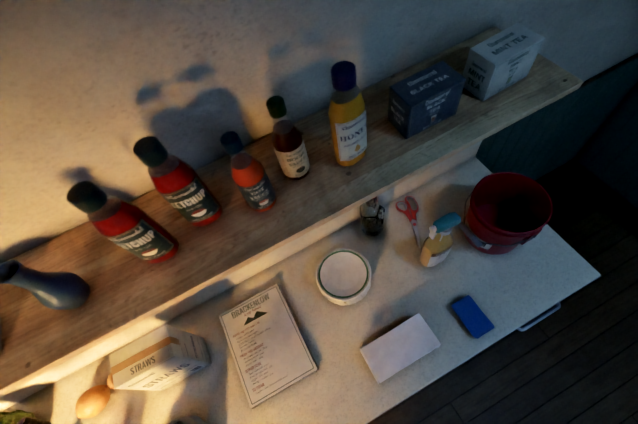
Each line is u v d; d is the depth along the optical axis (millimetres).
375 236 1112
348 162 621
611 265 1826
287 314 1002
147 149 448
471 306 938
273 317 1003
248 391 911
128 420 934
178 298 561
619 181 1849
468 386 1636
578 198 2048
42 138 506
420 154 631
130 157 602
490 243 935
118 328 543
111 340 982
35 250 643
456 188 1161
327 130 695
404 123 627
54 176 561
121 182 633
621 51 1224
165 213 644
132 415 939
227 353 988
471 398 1610
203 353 962
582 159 1987
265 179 553
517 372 1637
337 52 640
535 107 652
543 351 1667
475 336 899
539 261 997
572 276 963
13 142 492
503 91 682
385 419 1615
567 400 1555
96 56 459
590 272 962
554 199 2066
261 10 515
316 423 869
